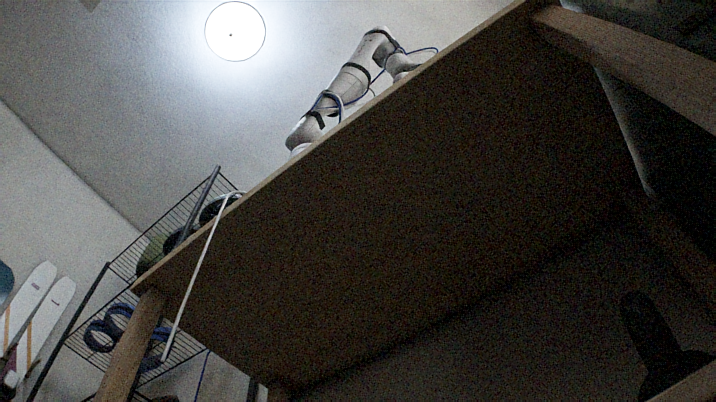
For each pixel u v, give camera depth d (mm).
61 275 2110
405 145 765
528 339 810
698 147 495
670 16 432
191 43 2198
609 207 842
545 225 861
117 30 2133
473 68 693
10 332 1640
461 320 963
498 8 2127
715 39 355
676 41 412
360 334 1015
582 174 800
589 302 772
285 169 787
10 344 1643
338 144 762
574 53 550
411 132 753
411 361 970
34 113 2353
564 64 687
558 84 706
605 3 563
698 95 300
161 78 2292
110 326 1552
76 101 2332
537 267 923
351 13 2145
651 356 356
